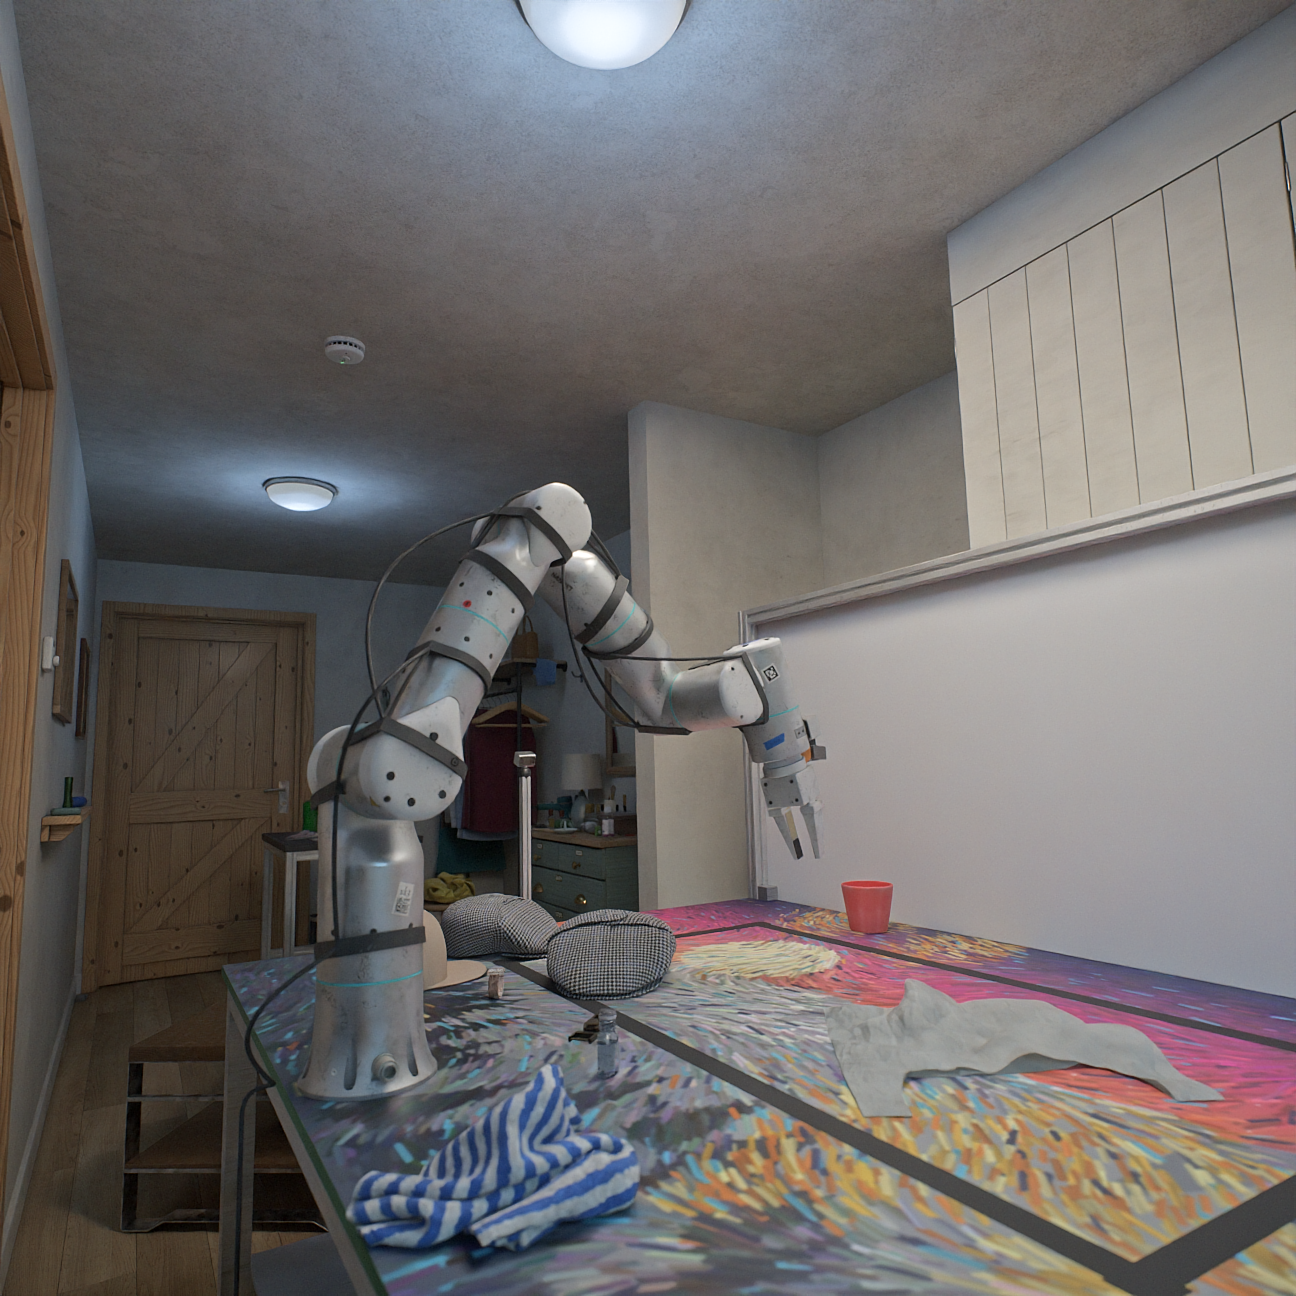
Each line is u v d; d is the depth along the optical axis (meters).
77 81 1.514
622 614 1.315
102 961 4.706
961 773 1.794
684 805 2.790
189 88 1.536
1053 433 1.758
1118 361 1.647
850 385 2.836
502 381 2.741
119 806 4.831
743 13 1.411
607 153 1.727
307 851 3.859
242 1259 1.578
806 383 2.813
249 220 1.908
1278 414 1.410
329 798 1.036
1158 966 1.438
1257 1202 0.705
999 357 1.878
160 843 4.927
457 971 1.547
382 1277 0.633
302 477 3.591
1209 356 1.506
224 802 5.099
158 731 4.989
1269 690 1.316
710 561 2.961
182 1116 2.898
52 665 2.276
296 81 1.526
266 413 2.939
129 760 4.882
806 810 1.403
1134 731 1.490
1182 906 1.410
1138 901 1.471
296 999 1.408
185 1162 2.189
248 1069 1.620
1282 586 1.307
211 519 4.153
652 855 2.739
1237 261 1.473
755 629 2.392
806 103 1.608
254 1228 2.176
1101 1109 0.896
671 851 2.745
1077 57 1.518
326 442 3.214
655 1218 0.705
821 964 1.554
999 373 1.877
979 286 1.933
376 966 1.010
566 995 1.379
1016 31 1.460
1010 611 1.710
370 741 0.994
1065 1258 0.635
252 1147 1.608
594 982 1.370
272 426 3.051
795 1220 0.697
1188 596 1.423
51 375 1.985
